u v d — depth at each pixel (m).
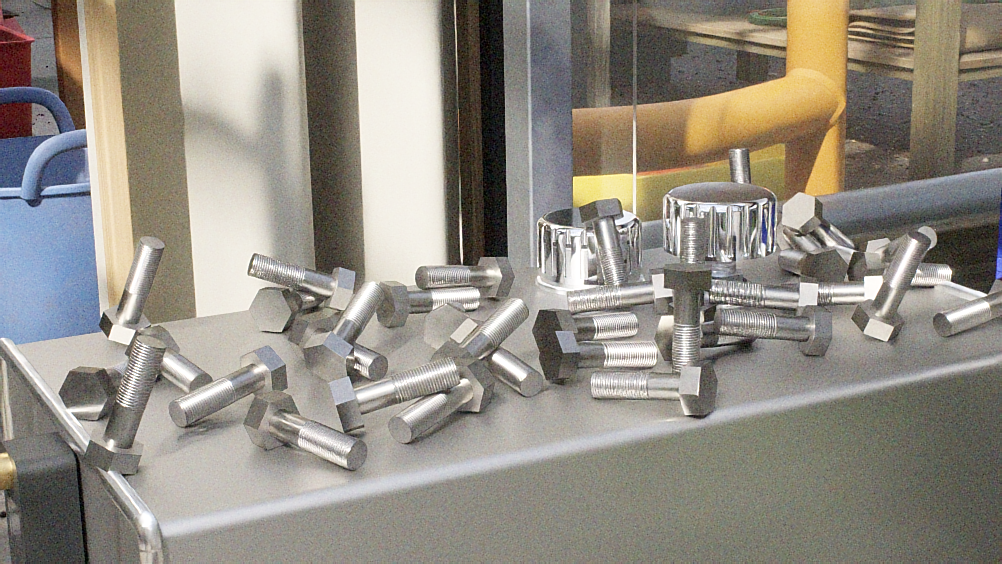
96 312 2.274
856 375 0.623
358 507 0.531
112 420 0.539
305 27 1.503
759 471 0.601
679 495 0.587
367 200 1.418
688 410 0.583
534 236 1.335
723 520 0.598
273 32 1.286
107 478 0.533
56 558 0.581
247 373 0.599
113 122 1.363
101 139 1.371
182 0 1.406
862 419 0.617
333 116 1.458
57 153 2.158
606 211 0.716
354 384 0.625
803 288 0.681
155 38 1.467
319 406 0.602
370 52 1.378
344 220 1.462
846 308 0.706
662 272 0.701
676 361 0.614
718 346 0.650
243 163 1.337
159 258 0.667
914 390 0.625
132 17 1.482
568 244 0.731
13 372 0.653
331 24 1.431
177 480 0.537
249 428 0.558
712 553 0.600
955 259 1.841
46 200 2.195
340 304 0.707
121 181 1.377
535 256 1.340
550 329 0.647
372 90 1.385
